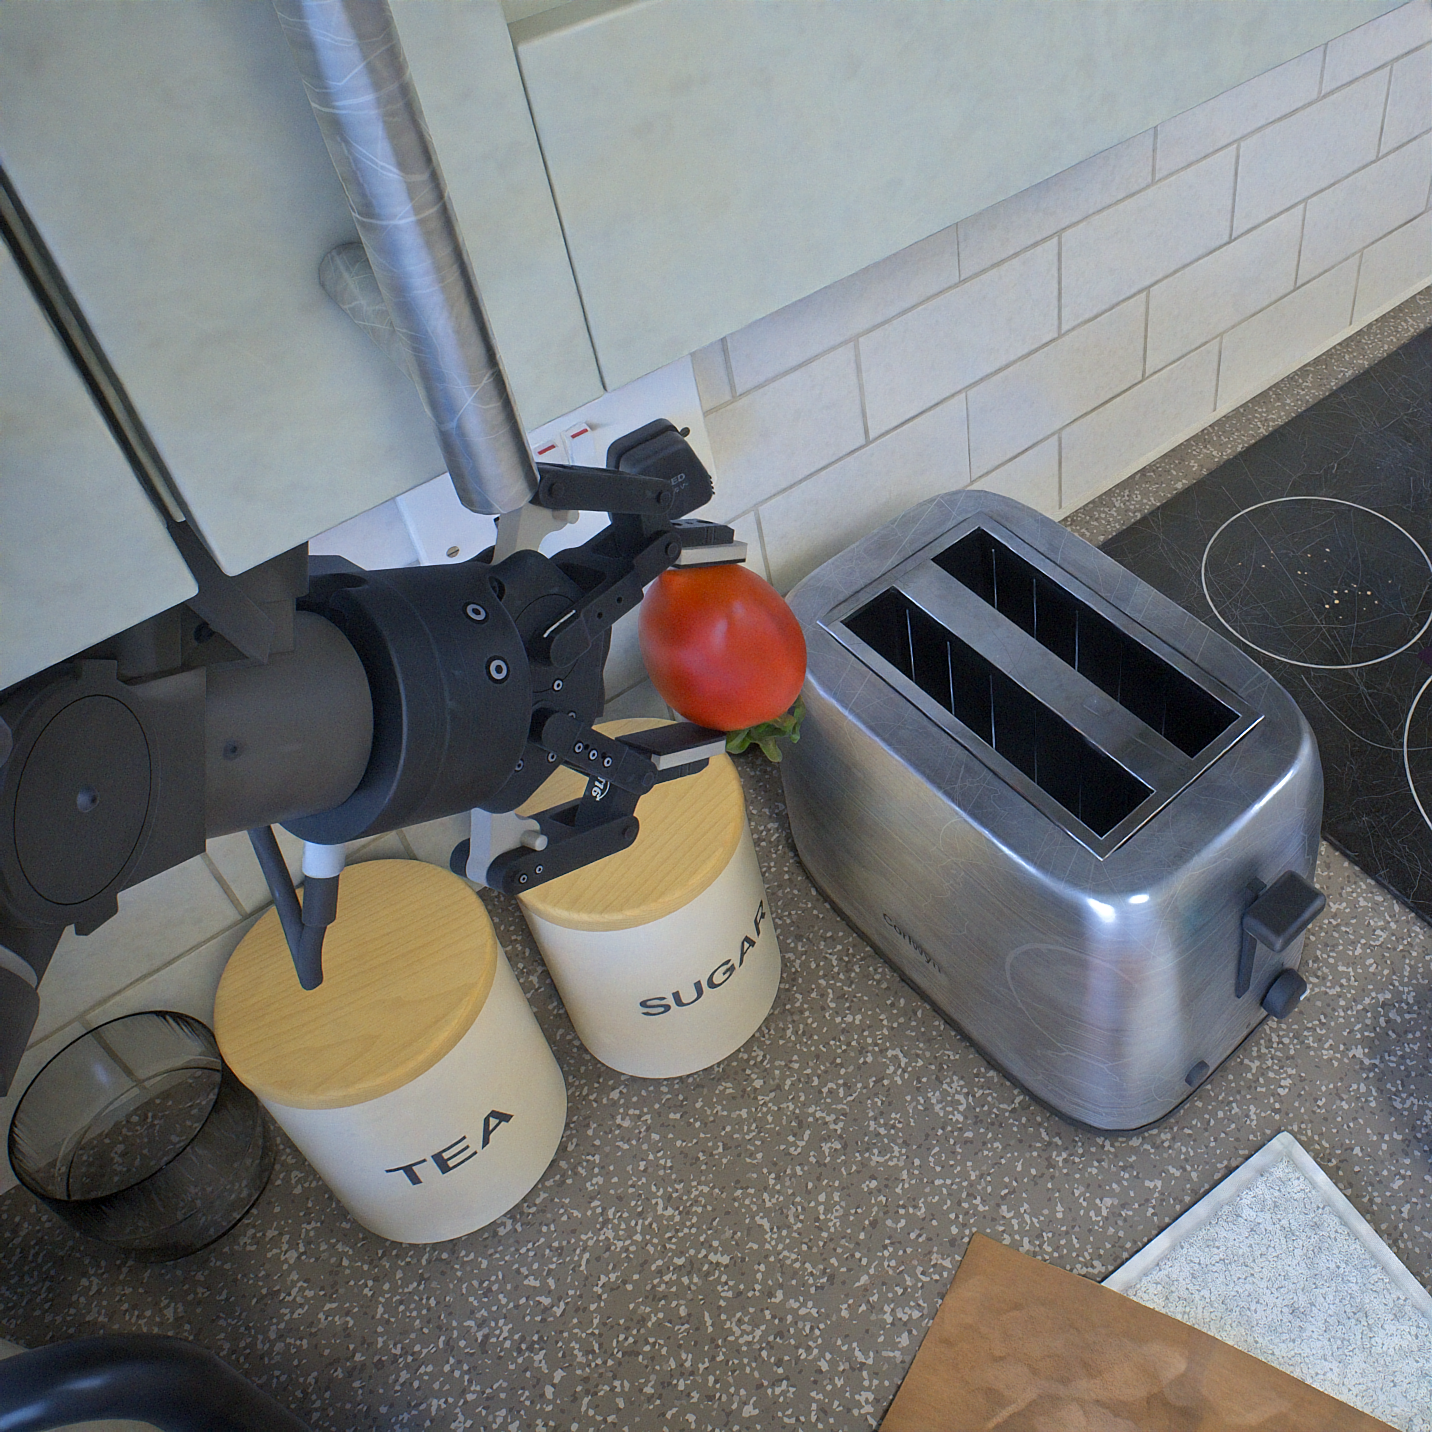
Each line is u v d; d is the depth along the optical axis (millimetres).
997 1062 744
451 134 238
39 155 200
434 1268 690
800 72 278
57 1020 686
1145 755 660
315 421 248
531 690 450
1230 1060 763
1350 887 834
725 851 674
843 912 802
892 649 758
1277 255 1057
